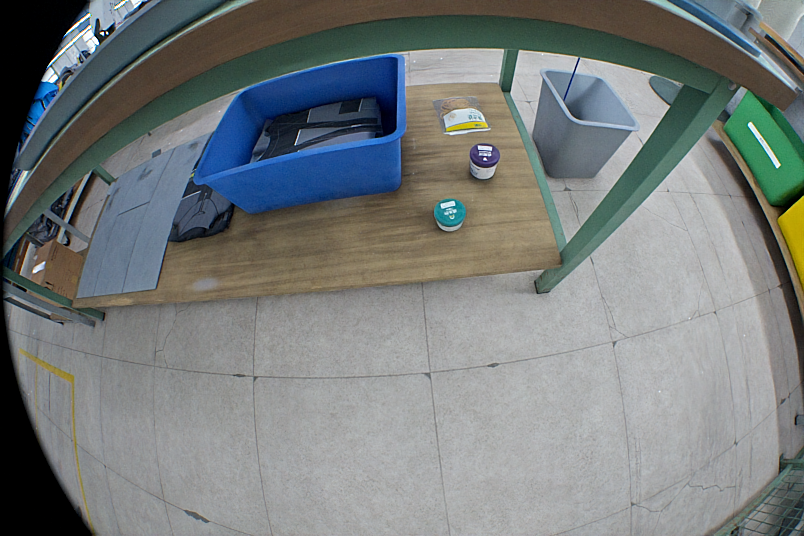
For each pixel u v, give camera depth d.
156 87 0.091
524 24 0.143
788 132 0.734
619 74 1.385
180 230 0.606
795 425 0.532
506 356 0.743
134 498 0.412
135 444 0.523
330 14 0.097
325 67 0.613
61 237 0.772
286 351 0.732
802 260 0.652
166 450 0.548
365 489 0.590
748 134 0.862
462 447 0.646
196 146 0.789
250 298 0.791
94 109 0.072
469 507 0.577
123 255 0.602
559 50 0.161
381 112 0.781
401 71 0.587
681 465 0.578
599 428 0.655
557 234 0.664
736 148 0.978
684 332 0.757
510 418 0.677
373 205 0.664
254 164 0.472
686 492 0.533
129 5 3.538
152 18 0.061
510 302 0.802
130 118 0.123
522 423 0.671
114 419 0.539
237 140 0.609
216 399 0.654
